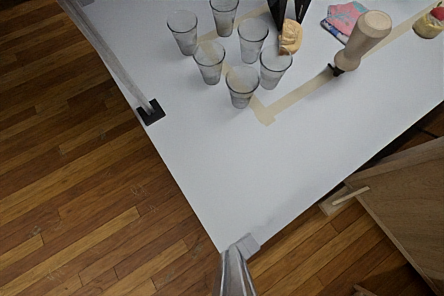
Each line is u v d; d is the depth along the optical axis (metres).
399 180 0.829
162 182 1.312
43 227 1.224
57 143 1.400
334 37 0.634
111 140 1.409
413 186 0.787
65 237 1.206
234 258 0.295
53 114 1.472
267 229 0.453
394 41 0.628
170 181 1.314
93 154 1.374
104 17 0.662
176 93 0.568
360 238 1.203
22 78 1.574
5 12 1.803
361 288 1.068
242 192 0.479
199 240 1.200
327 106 0.554
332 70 0.593
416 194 0.794
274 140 0.522
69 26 1.749
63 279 1.136
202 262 1.163
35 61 1.628
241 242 0.411
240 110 0.550
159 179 1.318
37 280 1.134
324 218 1.240
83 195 1.285
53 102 1.505
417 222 0.864
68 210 1.256
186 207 1.261
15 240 1.201
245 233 0.450
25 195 1.285
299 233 1.212
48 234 1.211
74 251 1.182
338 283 1.129
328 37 0.634
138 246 1.190
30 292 1.116
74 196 1.283
